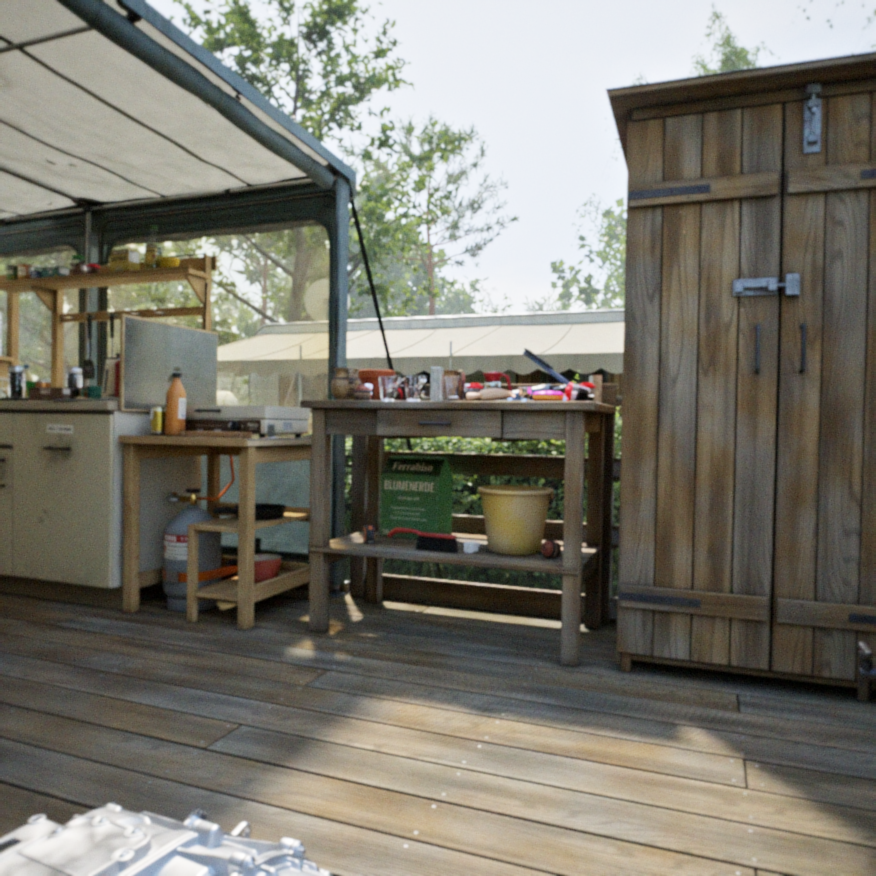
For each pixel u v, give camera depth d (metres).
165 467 3.072
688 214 2.135
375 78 15.346
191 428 2.869
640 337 2.189
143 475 2.952
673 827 1.360
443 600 3.034
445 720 1.844
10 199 3.604
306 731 1.763
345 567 6.125
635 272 2.192
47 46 2.187
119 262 3.382
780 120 2.041
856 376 1.981
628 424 2.205
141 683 2.062
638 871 1.222
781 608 2.044
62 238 3.789
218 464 3.291
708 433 2.123
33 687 2.011
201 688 2.033
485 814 1.398
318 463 2.598
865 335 1.973
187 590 2.706
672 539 2.163
